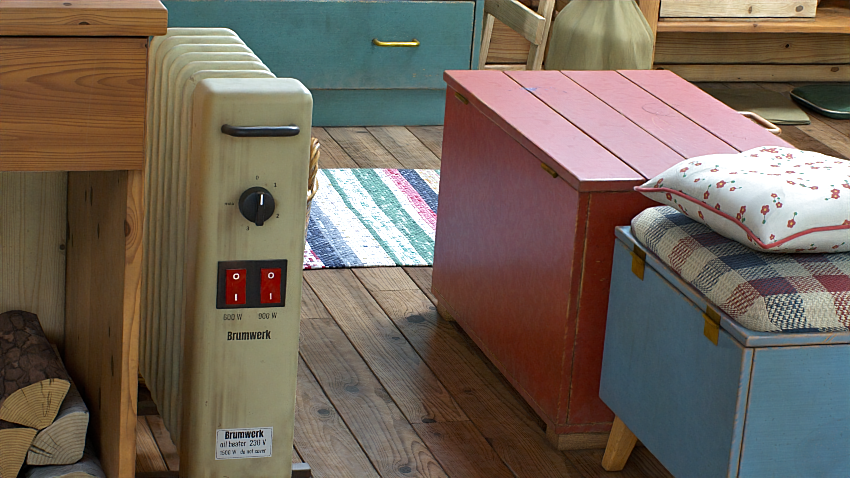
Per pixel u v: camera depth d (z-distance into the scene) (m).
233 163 2.454
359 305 3.545
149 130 2.804
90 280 2.403
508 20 4.784
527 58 5.141
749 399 2.529
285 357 2.550
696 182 2.698
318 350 3.332
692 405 2.649
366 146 4.496
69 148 2.098
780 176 2.656
